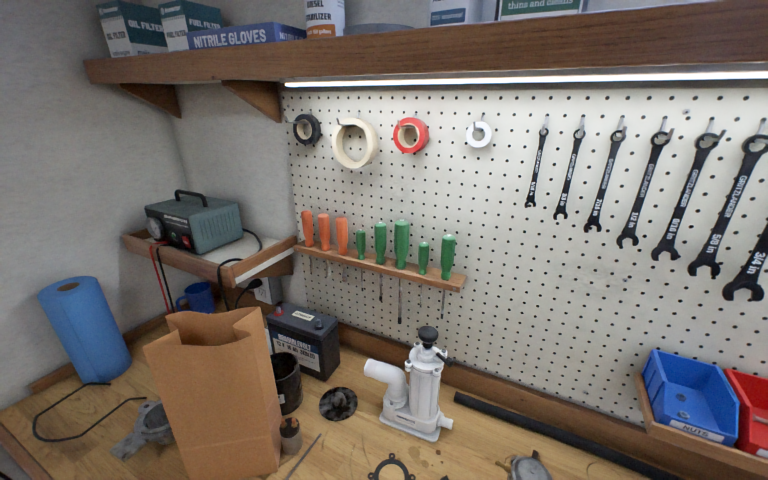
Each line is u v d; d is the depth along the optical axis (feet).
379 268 2.397
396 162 2.208
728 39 0.987
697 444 1.563
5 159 2.332
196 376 1.729
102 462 2.194
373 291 2.752
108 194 2.920
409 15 1.904
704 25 0.999
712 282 1.653
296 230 3.016
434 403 2.283
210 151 3.154
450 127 1.959
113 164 2.910
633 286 1.826
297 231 3.015
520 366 2.363
